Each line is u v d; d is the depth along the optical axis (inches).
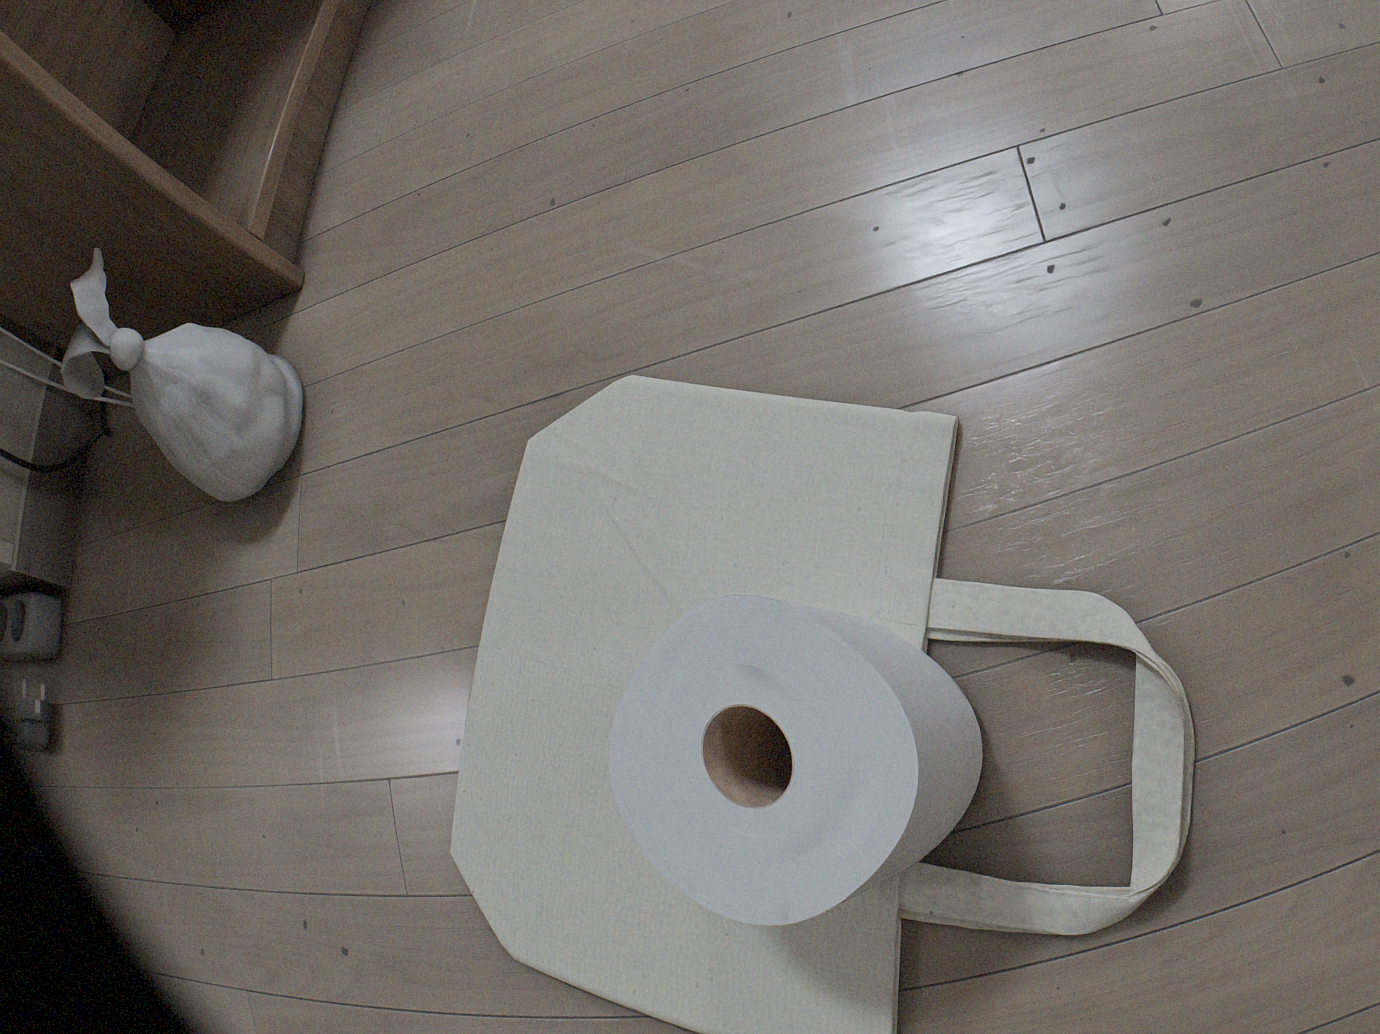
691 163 21.42
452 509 16.20
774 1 24.48
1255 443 17.64
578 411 17.37
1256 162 21.22
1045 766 14.28
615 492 16.44
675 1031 10.70
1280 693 15.02
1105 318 19.12
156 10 21.25
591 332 18.81
